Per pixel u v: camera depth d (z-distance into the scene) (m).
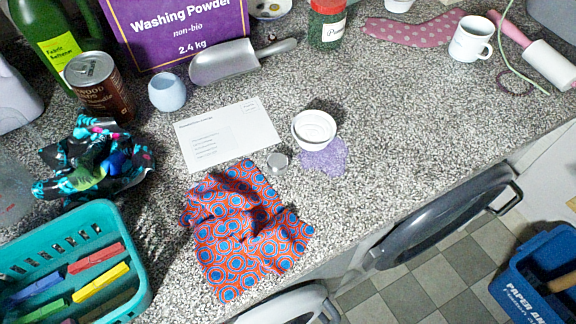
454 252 1.432
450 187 0.593
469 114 0.656
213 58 0.717
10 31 0.667
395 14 0.815
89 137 0.587
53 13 0.557
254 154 0.613
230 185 0.577
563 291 1.314
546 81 0.699
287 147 0.620
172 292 0.492
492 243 1.450
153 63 0.703
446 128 0.639
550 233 1.200
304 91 0.690
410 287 1.360
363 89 0.692
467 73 0.713
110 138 0.599
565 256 1.256
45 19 0.554
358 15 0.814
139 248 0.525
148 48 0.674
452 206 0.822
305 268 0.511
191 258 0.517
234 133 0.637
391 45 0.759
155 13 0.629
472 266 1.401
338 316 0.822
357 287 1.362
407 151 0.613
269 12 0.810
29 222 0.549
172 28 0.666
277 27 0.794
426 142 0.623
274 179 0.586
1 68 0.575
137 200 0.568
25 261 0.517
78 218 0.483
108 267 0.507
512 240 1.456
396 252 0.899
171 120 0.654
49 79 0.713
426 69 0.720
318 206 0.559
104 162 0.549
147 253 0.521
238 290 0.491
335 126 0.603
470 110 0.661
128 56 0.667
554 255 1.292
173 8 0.638
